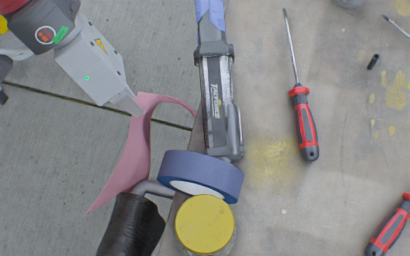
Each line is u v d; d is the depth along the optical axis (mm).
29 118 2090
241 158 1187
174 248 1149
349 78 1224
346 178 1179
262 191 1173
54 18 886
